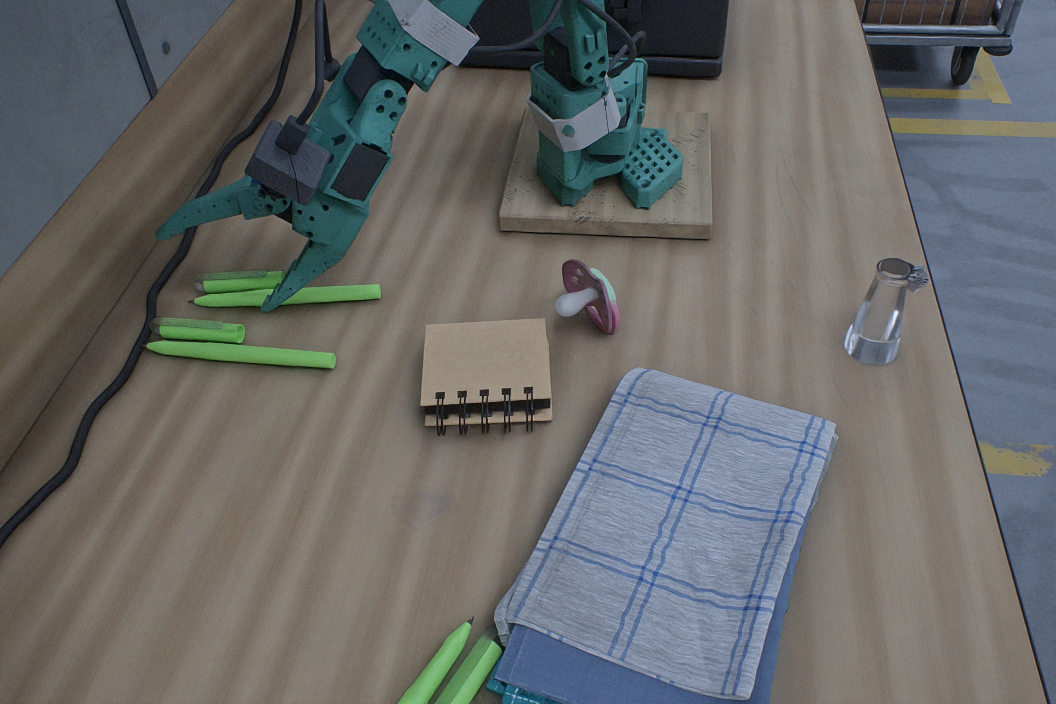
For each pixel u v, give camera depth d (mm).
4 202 530
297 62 903
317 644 457
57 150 574
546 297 637
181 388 588
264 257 682
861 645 445
